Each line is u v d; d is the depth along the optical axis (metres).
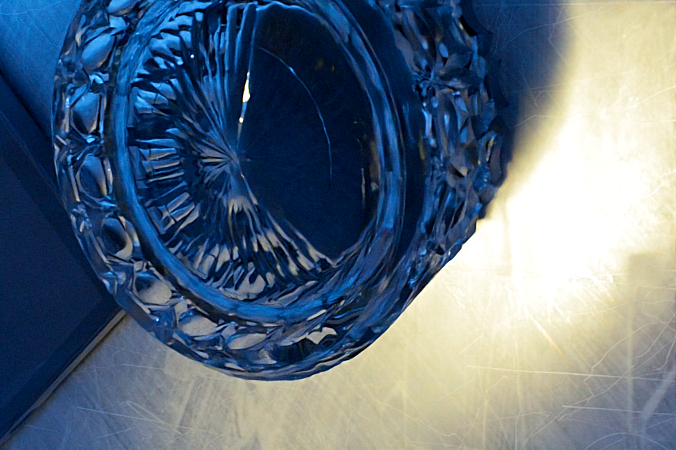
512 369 0.273
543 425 0.274
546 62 0.240
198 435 0.350
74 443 0.389
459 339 0.279
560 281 0.257
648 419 0.257
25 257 0.342
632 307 0.249
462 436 0.290
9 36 0.335
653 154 0.234
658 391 0.253
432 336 0.284
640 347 0.251
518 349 0.270
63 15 0.319
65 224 0.326
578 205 0.248
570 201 0.249
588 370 0.261
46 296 0.343
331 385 0.310
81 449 0.388
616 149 0.238
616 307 0.251
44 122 0.339
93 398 0.374
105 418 0.374
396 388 0.297
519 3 0.239
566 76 0.239
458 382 0.284
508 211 0.259
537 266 0.259
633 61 0.229
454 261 0.272
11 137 0.326
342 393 0.309
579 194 0.247
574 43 0.235
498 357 0.275
